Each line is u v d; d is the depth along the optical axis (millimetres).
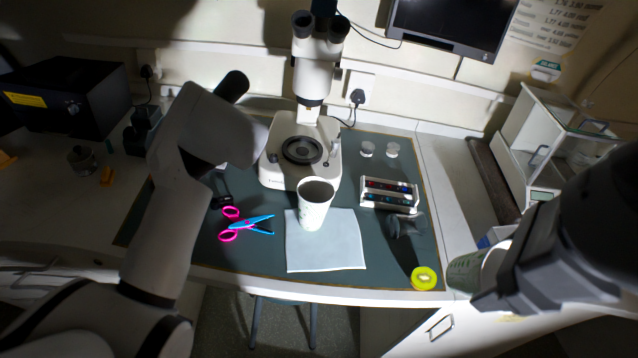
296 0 815
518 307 214
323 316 1361
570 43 817
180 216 298
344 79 974
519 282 211
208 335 1194
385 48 898
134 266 264
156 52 892
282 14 843
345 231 714
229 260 611
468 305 621
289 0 815
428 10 731
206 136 343
